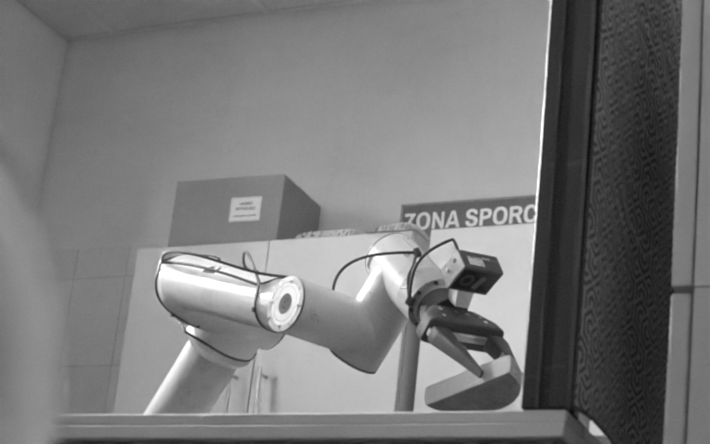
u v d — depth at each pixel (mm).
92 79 6092
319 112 5627
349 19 5711
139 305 5247
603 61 1605
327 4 5746
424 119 5447
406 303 2396
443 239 4886
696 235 1448
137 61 6033
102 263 5776
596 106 1580
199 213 5304
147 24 6021
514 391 2268
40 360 219
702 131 1480
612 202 1607
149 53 6023
